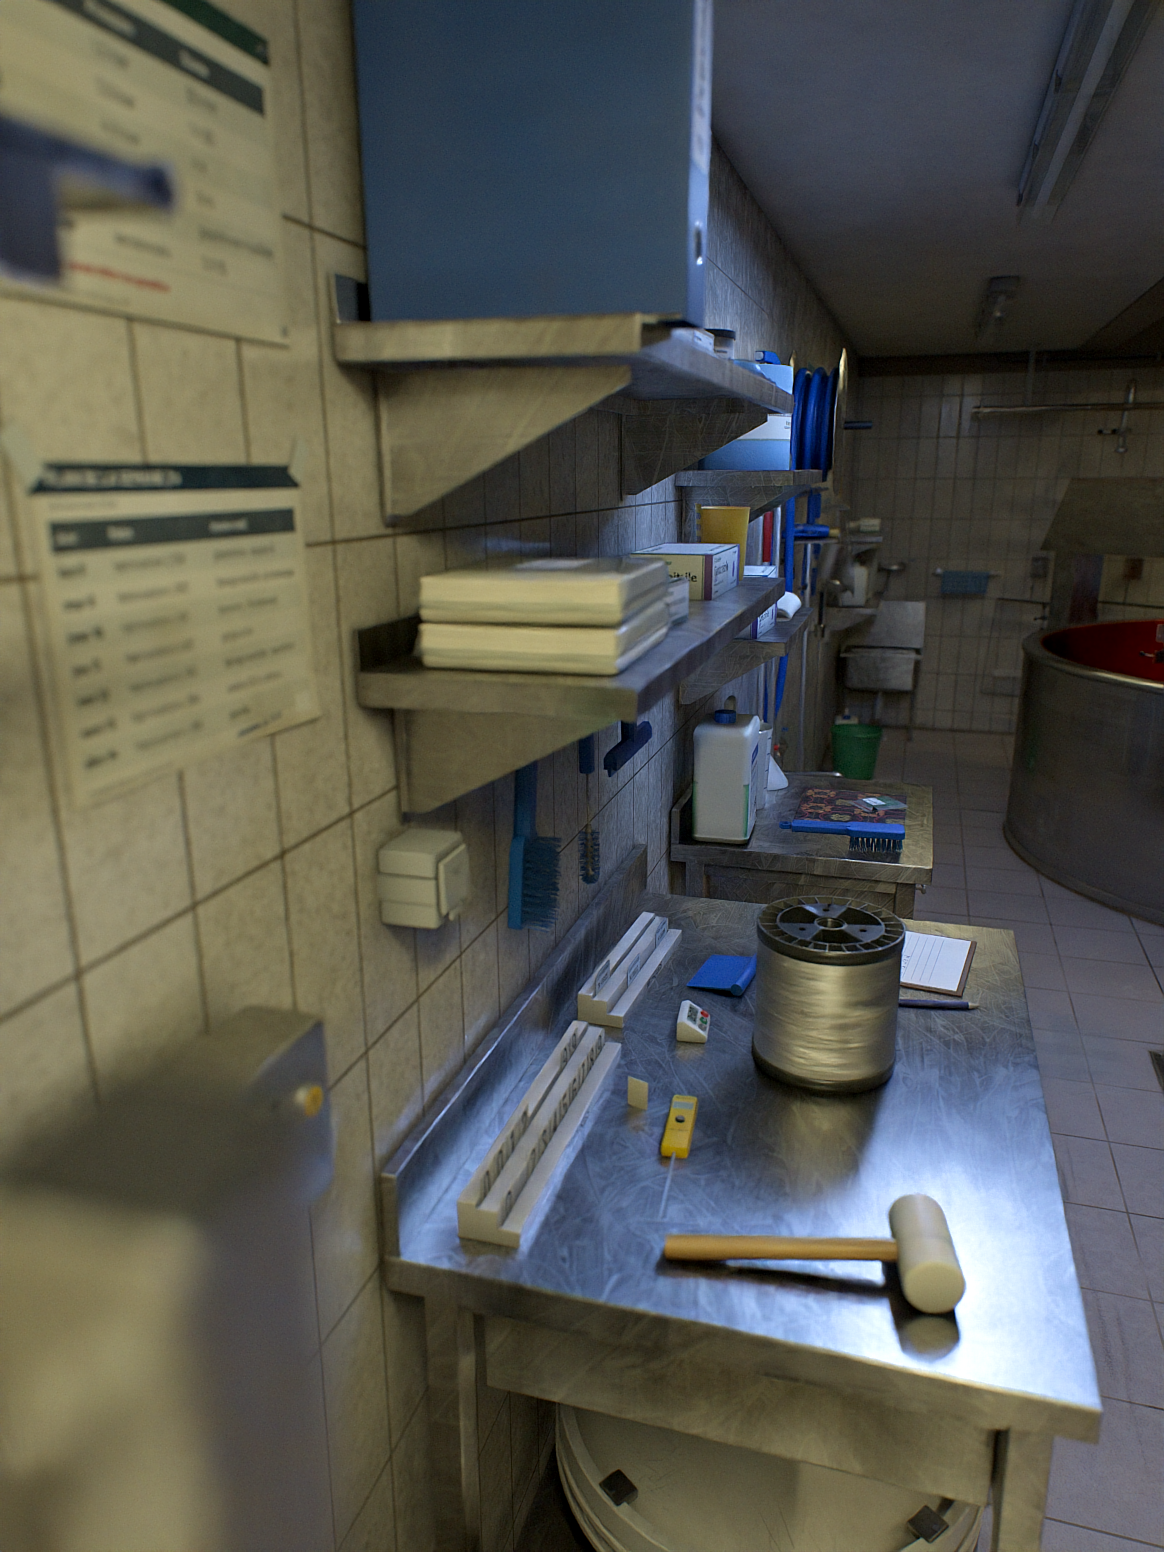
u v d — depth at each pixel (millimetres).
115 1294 122
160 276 735
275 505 885
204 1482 128
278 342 869
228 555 830
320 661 971
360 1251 1135
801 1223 1226
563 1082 1432
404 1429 1280
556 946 1710
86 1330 125
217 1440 129
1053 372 6765
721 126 2310
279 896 935
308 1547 153
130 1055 767
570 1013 1698
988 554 7133
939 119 2278
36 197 338
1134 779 4299
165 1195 124
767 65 1968
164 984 797
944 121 2291
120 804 738
